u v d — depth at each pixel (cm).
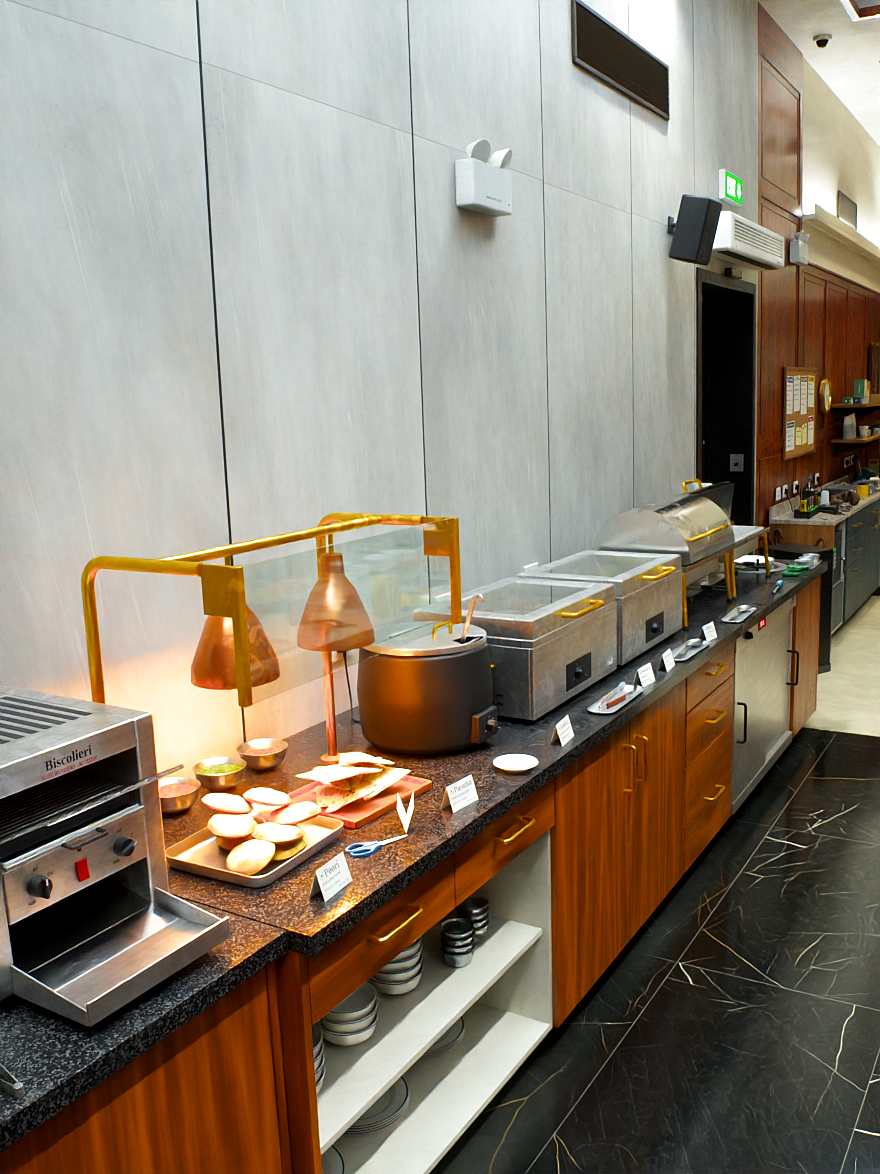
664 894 351.6
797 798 459.7
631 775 316.2
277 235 270.8
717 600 448.6
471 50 347.4
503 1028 279.8
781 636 482.3
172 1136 163.3
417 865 206.3
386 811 230.2
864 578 817.1
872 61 759.3
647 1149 247.4
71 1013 149.9
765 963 327.7
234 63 252.7
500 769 255.1
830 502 809.2
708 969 325.9
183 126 240.1
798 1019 297.0
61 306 214.9
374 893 193.7
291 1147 190.3
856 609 794.1
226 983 167.4
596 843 295.6
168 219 238.3
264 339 269.3
